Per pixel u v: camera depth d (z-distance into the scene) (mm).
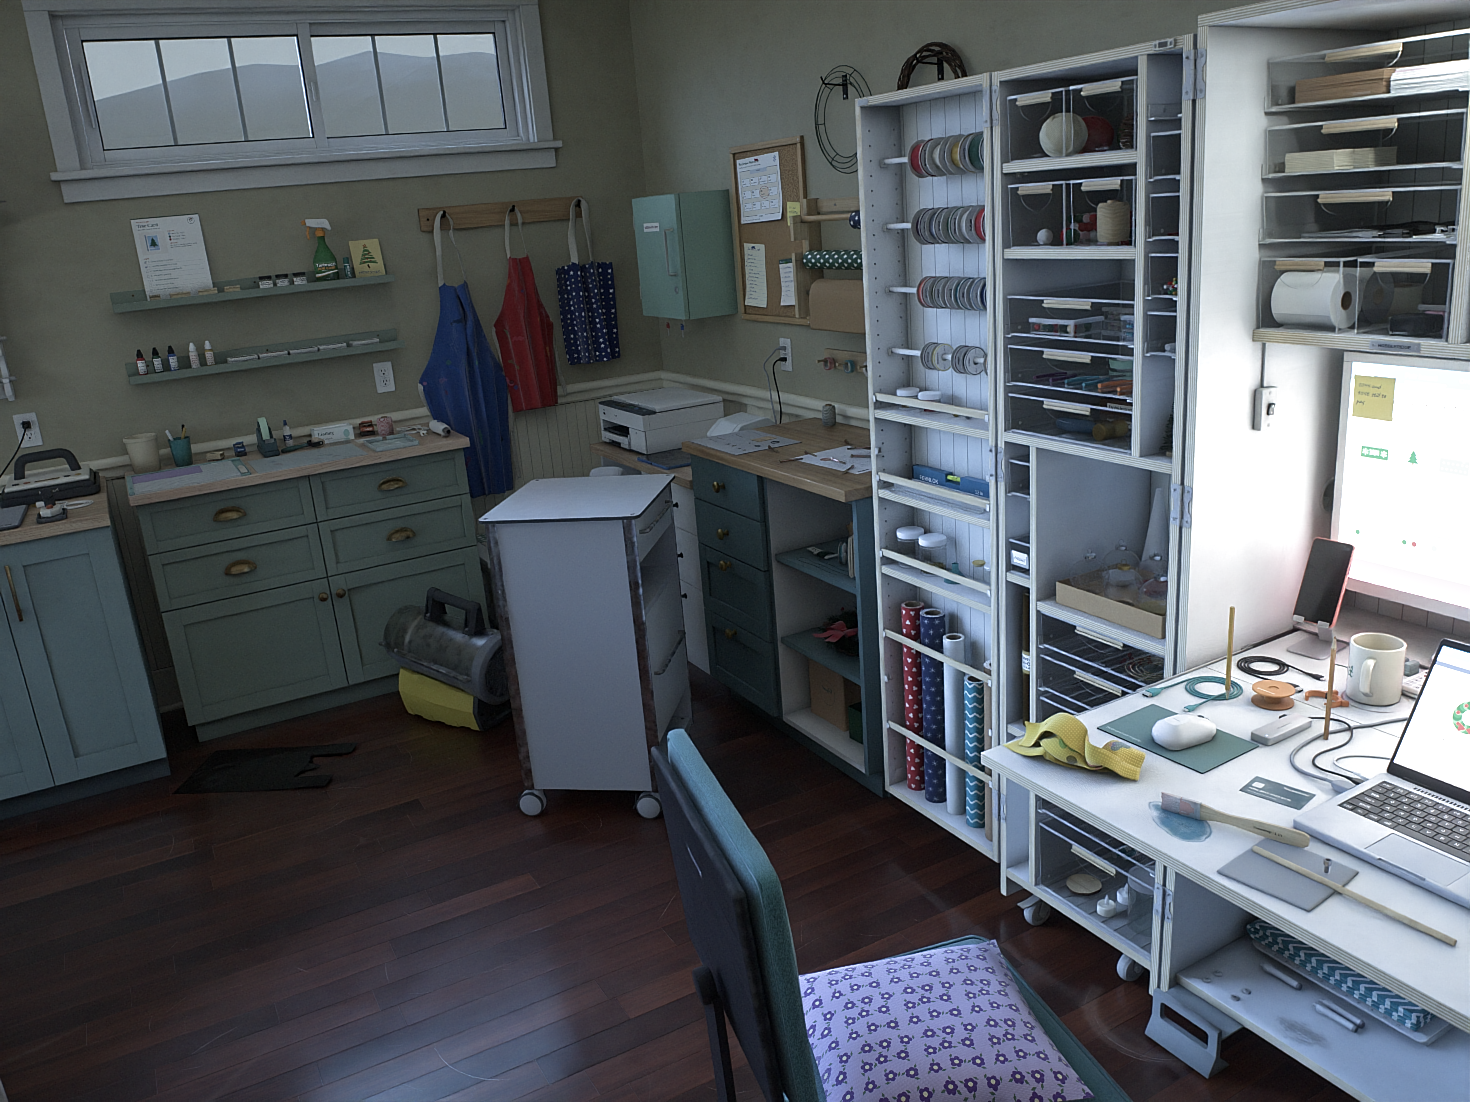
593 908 2747
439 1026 2375
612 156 4520
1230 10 1644
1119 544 2276
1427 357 1842
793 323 3831
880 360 2632
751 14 3684
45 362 3725
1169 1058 2117
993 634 2442
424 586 4057
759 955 1226
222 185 3855
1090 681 2215
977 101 2292
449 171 4214
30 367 3707
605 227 4572
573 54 4353
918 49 2955
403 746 3701
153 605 4058
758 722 3665
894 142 2519
